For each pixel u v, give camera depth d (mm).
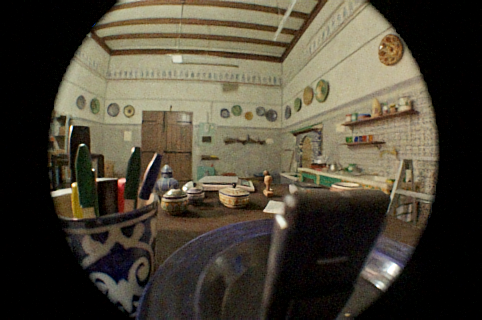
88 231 100
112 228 111
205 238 206
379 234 78
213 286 146
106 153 4631
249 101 5212
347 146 2383
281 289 81
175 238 288
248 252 206
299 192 73
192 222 362
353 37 2287
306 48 3707
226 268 175
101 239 105
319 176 2418
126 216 119
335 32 2673
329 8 2772
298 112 4230
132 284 122
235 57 5091
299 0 3163
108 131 4632
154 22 3650
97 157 1694
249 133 5215
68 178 2847
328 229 70
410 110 1394
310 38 3551
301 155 3951
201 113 5016
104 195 157
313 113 3533
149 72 4760
